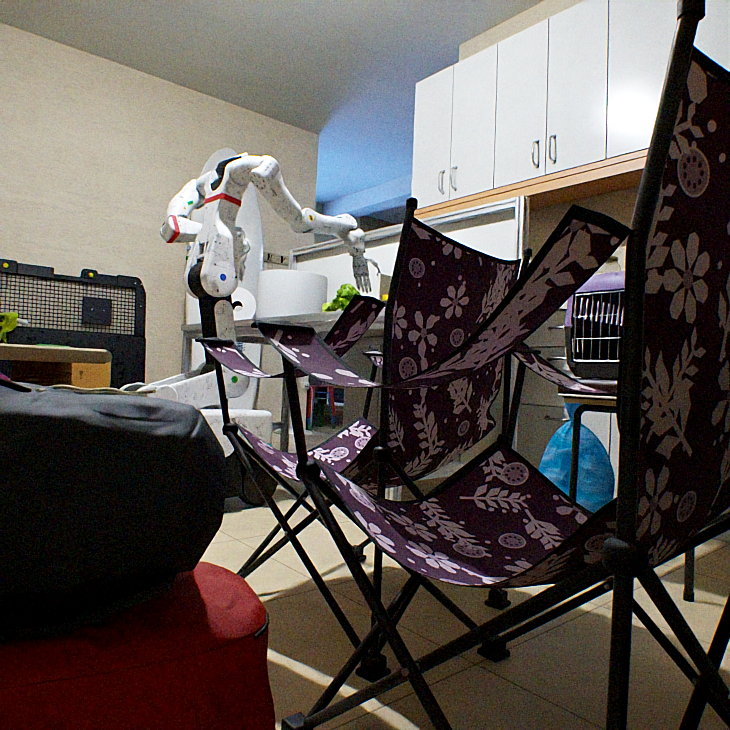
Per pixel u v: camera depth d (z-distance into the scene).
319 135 5.424
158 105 4.438
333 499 0.864
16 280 3.834
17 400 0.502
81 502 0.486
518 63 2.999
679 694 0.991
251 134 4.966
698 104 0.485
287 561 1.631
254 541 1.808
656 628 0.892
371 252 3.181
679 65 0.450
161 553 0.519
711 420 0.598
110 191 4.219
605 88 2.618
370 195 6.868
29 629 0.487
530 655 1.123
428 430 1.169
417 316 1.088
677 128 0.484
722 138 0.500
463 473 1.071
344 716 0.895
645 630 1.255
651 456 0.542
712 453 0.619
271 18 3.624
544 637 1.205
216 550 1.700
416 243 1.051
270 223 5.100
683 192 0.501
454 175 3.312
